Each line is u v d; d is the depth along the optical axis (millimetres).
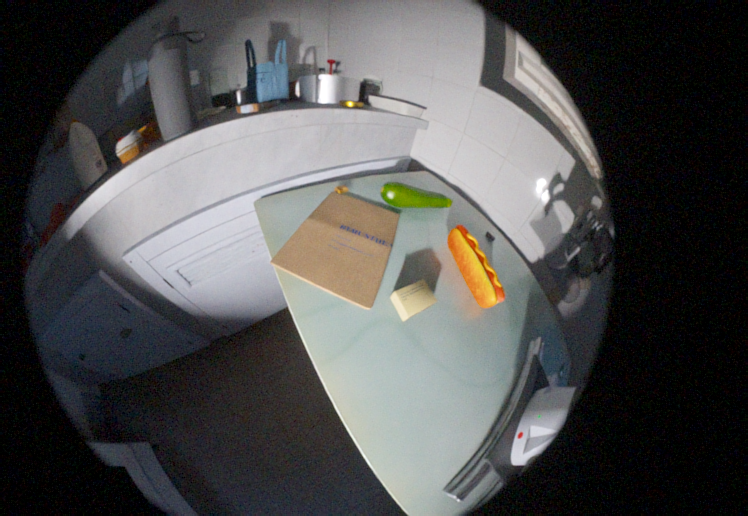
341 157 414
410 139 486
